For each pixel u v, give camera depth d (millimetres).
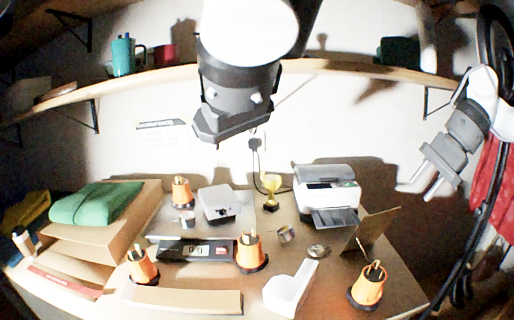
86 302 326
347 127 770
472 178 848
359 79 708
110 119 755
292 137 785
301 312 345
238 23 123
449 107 723
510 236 449
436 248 1014
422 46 447
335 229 579
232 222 578
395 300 322
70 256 452
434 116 742
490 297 623
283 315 343
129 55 474
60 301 302
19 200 718
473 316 659
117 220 533
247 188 852
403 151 799
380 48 537
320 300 366
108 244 435
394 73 422
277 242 551
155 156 806
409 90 711
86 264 436
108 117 752
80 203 516
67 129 762
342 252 472
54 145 786
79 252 476
